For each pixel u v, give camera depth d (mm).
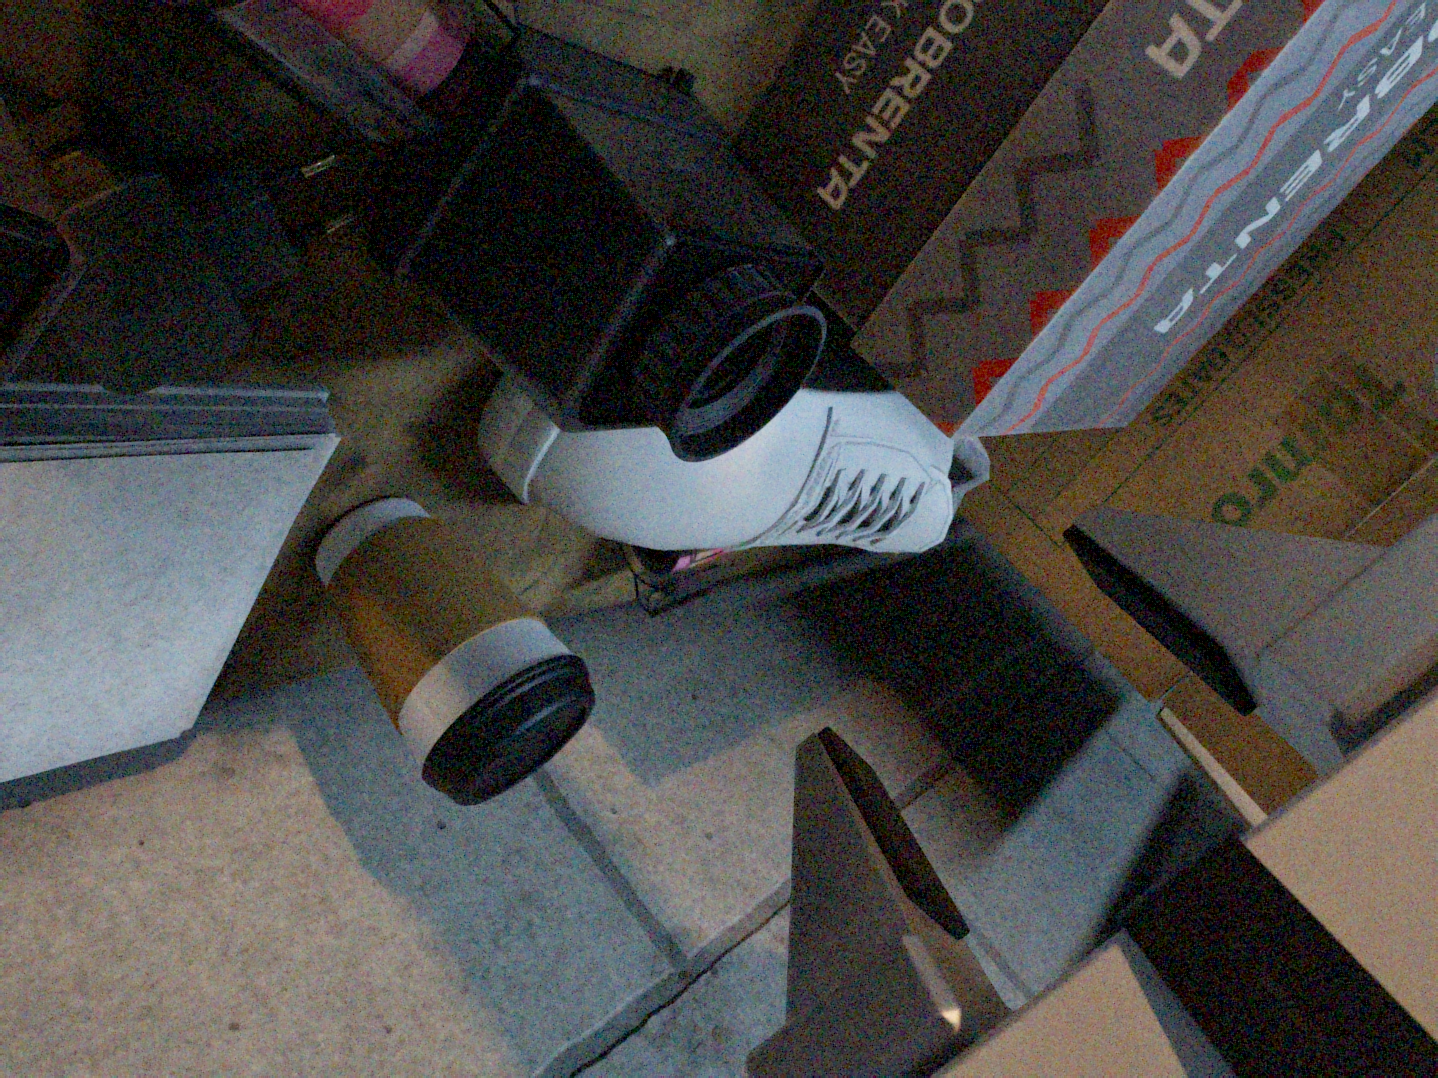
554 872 450
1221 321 507
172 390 276
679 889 487
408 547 361
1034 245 307
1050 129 301
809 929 116
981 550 1130
